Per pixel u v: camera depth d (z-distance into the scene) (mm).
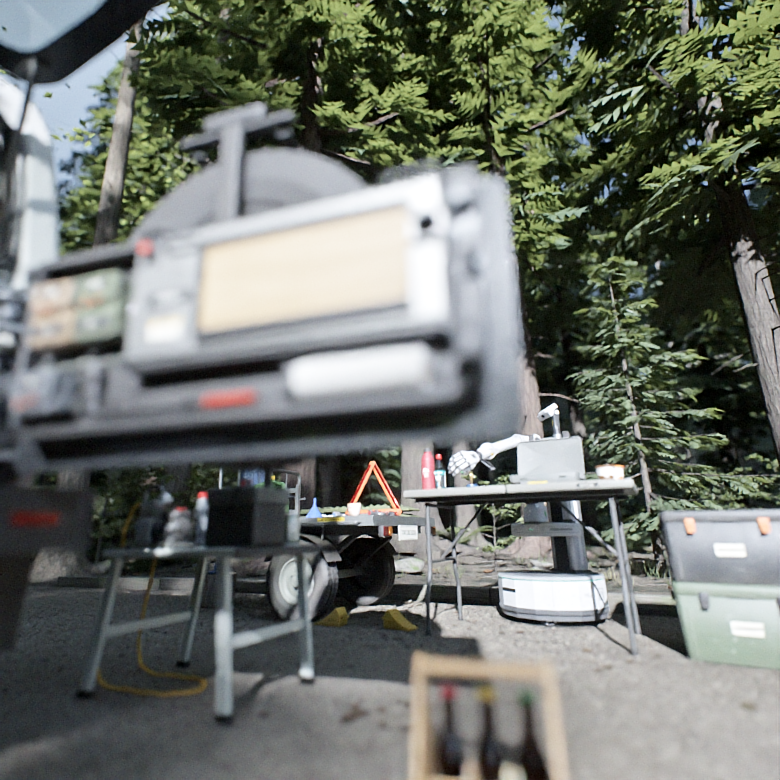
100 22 1345
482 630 2708
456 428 827
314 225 900
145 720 1504
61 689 1851
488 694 913
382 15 9427
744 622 2036
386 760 1198
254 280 912
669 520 2228
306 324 857
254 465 1091
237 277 927
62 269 1153
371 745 1274
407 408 832
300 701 1619
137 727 1452
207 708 1585
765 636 1999
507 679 1821
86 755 1278
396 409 838
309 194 1144
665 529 2233
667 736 1327
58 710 1624
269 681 1849
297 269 889
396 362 790
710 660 2059
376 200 892
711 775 1126
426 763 883
